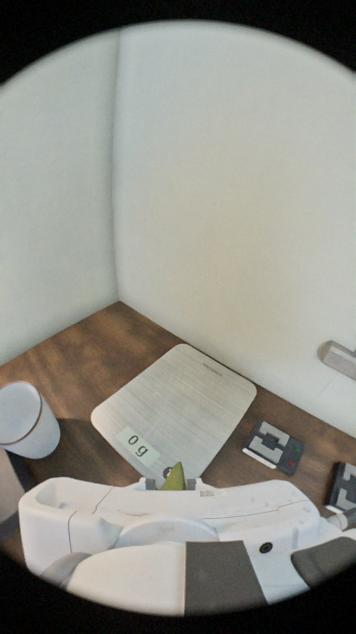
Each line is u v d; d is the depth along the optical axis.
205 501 0.107
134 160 0.289
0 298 0.267
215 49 0.121
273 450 0.228
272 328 0.280
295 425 0.273
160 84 0.185
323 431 0.259
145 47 0.152
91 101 0.212
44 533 0.054
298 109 0.126
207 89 0.161
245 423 0.279
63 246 0.335
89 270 0.411
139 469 0.199
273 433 0.244
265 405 0.305
